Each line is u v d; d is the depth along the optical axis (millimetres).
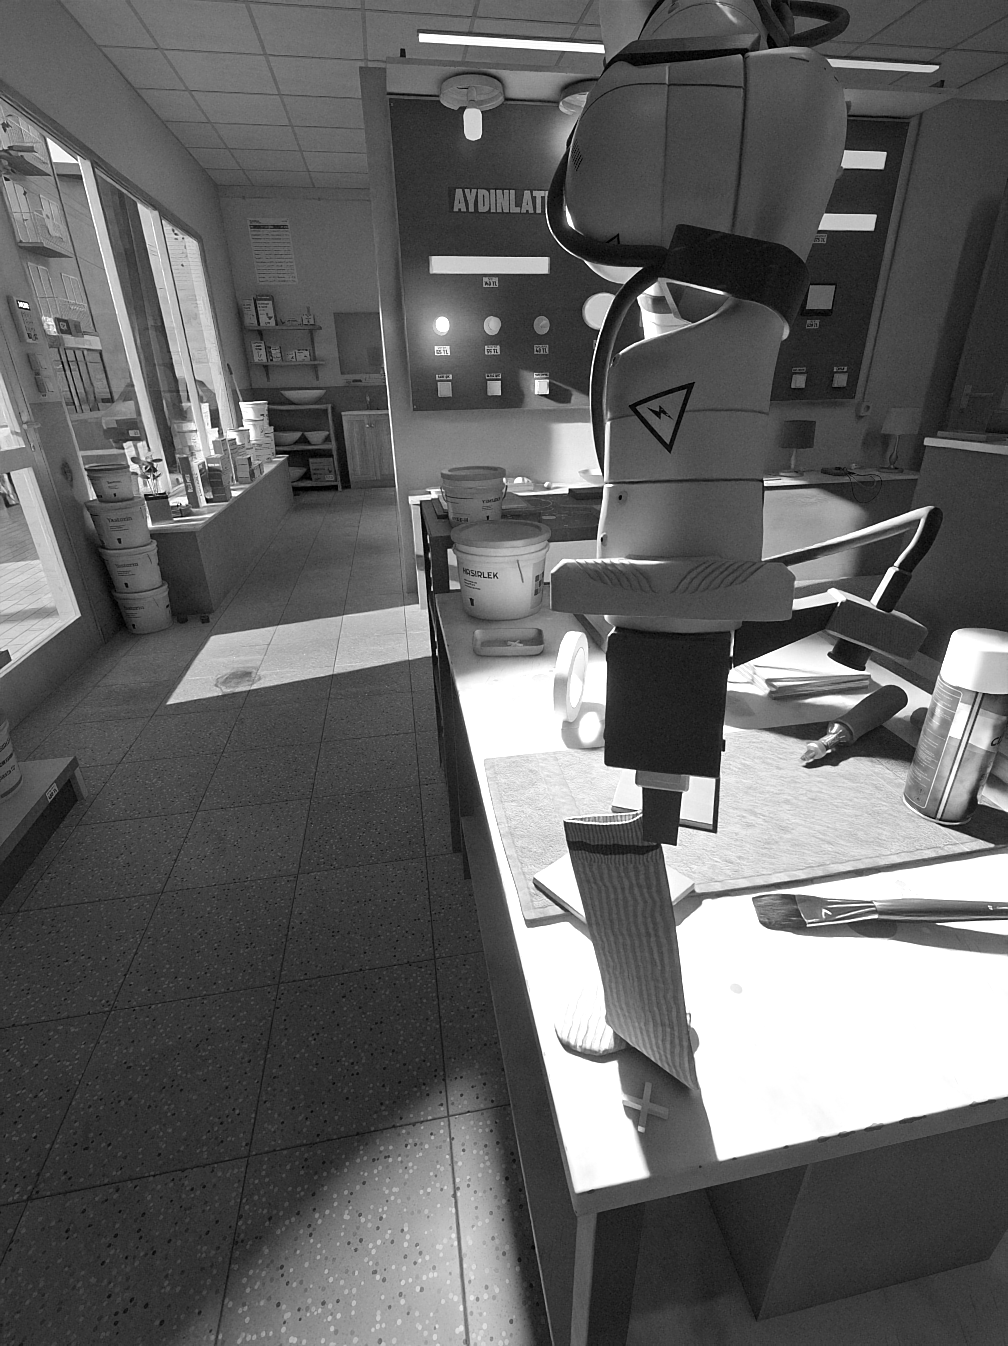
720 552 260
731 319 239
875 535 286
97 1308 873
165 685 2671
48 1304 878
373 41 3687
